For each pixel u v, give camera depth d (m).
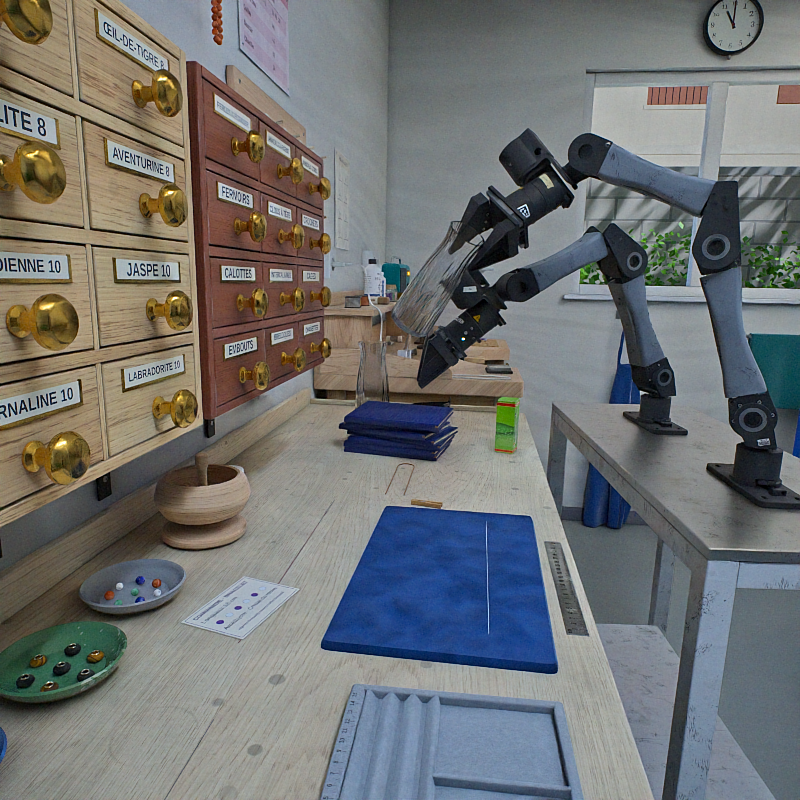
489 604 0.636
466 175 2.869
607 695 0.509
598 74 2.752
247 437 1.221
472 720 0.469
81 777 0.415
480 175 2.861
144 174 0.491
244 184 0.702
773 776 1.512
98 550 0.745
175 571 0.676
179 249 0.557
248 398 0.743
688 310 2.865
